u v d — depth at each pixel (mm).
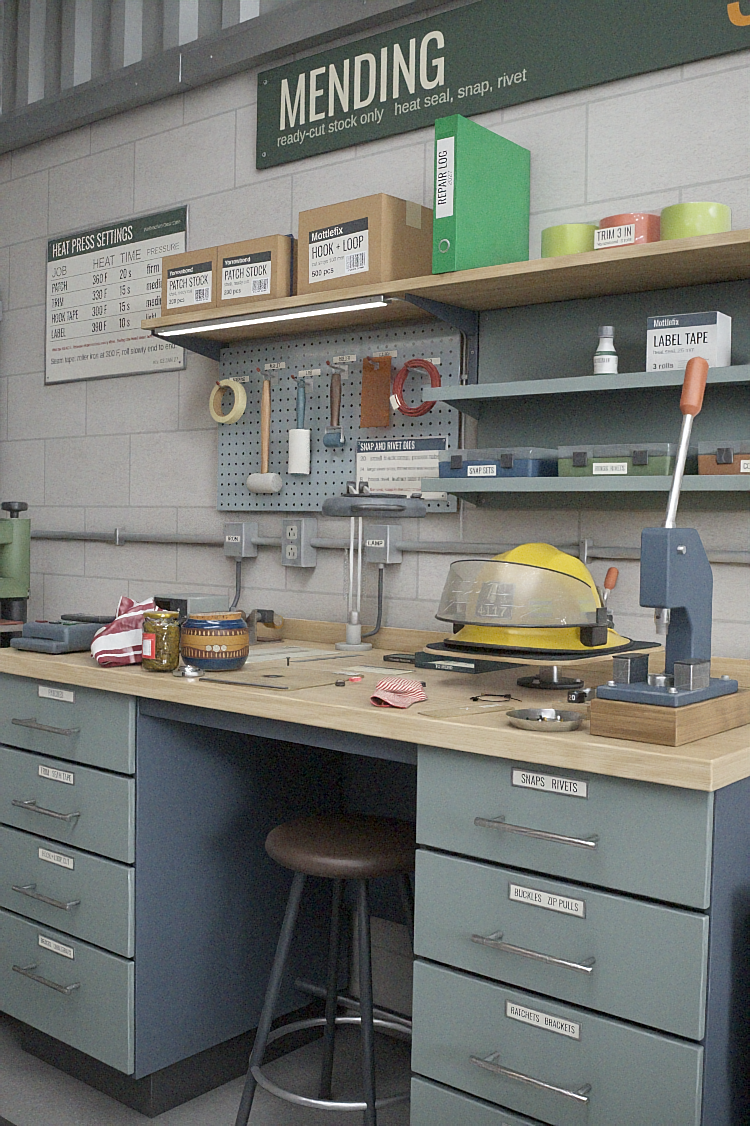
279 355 2821
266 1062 2515
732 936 1526
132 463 3224
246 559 2940
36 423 3515
